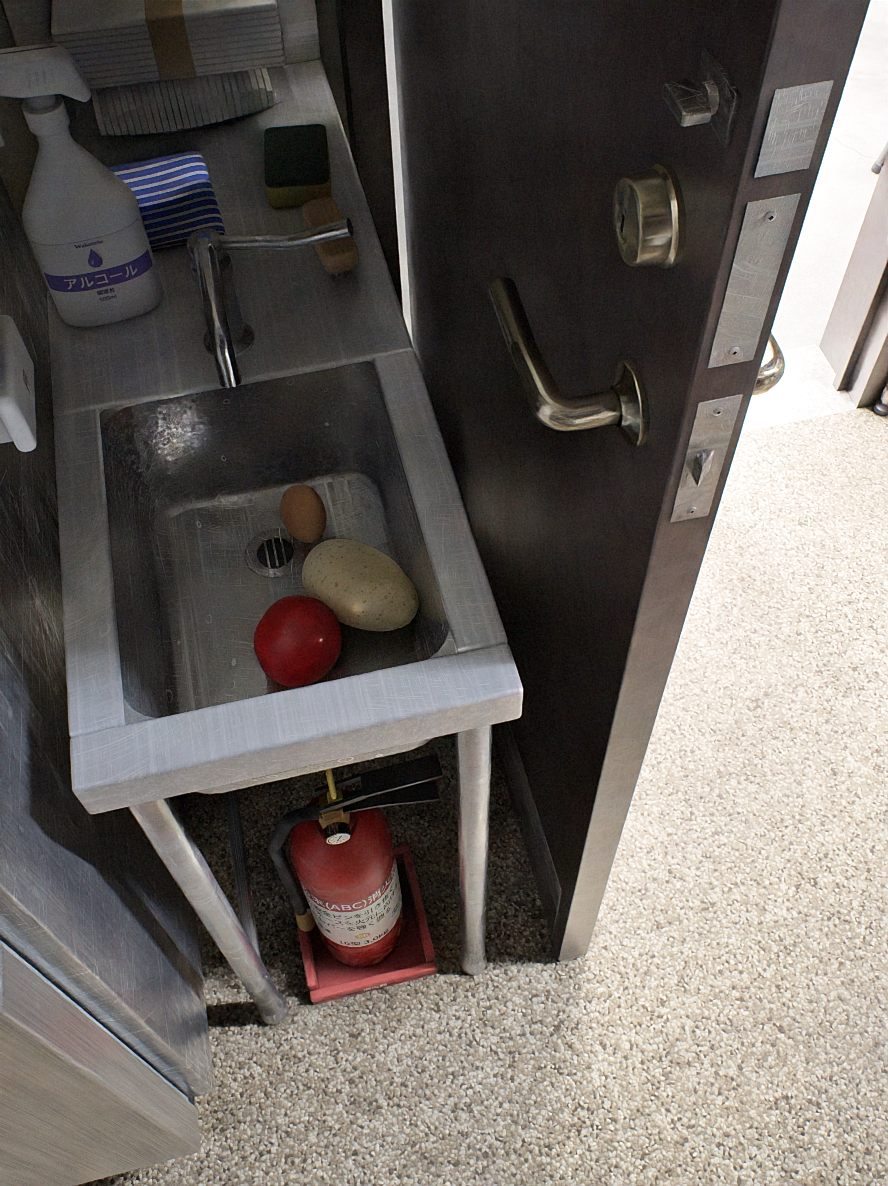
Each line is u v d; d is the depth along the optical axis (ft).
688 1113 4.491
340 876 3.924
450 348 4.264
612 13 1.895
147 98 3.782
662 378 2.020
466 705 2.627
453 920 4.960
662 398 2.042
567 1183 4.360
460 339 4.007
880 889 4.993
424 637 3.179
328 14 4.150
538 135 2.486
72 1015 2.847
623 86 1.914
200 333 3.366
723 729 5.466
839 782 5.291
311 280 3.492
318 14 4.141
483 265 3.352
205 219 3.623
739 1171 4.369
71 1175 3.872
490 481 4.002
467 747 2.978
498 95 2.761
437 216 3.951
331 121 3.978
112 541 2.967
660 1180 4.358
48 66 2.789
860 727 5.454
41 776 2.780
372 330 3.355
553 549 3.209
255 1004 4.775
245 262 3.549
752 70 1.451
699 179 1.683
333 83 4.374
